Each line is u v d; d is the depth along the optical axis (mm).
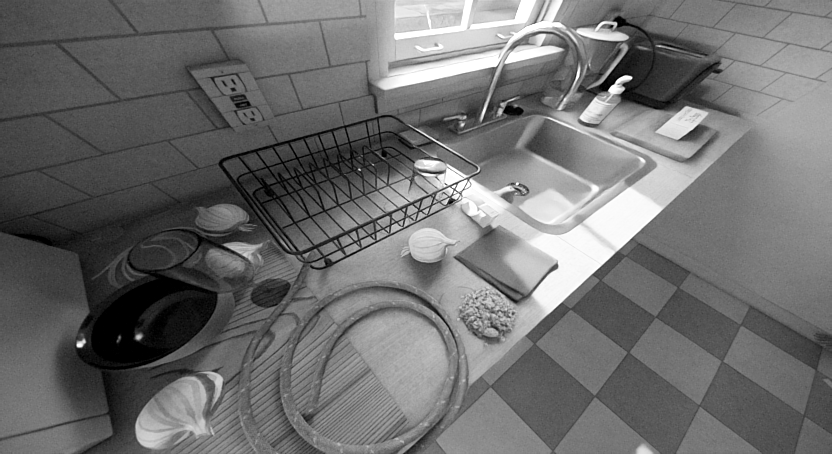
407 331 369
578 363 1113
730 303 1349
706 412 1024
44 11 251
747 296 1329
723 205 1175
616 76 939
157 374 315
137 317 332
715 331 1245
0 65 261
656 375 1101
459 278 430
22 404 227
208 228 407
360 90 523
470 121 760
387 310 387
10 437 210
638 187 621
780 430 1000
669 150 705
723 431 987
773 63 847
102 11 270
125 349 300
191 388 266
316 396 303
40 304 299
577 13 723
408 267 438
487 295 404
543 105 888
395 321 378
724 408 1037
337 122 555
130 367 261
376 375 331
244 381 308
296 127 508
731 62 908
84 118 327
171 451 274
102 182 395
